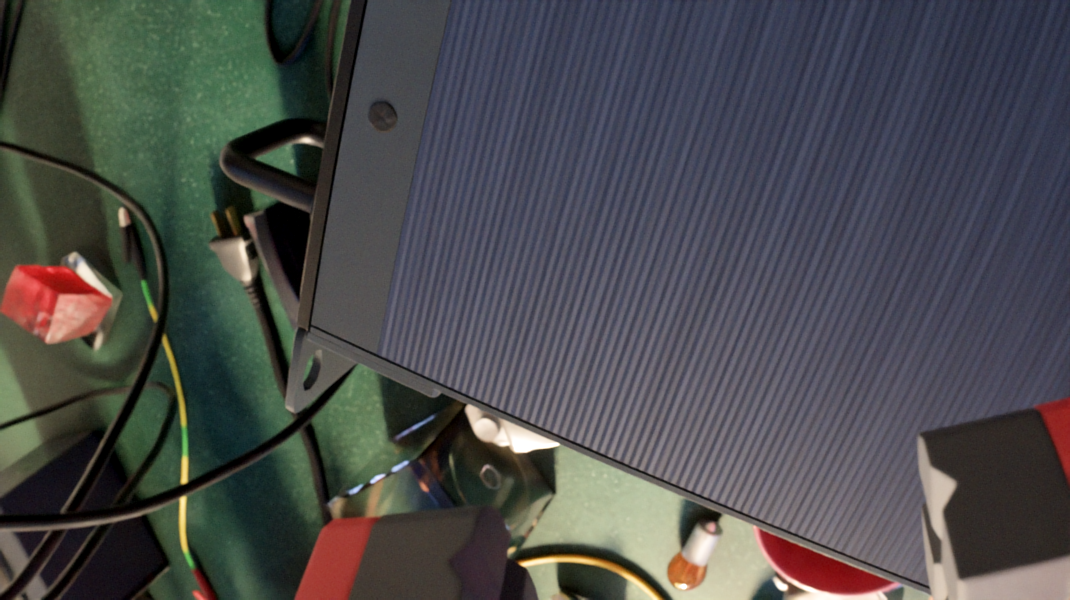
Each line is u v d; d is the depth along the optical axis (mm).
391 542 77
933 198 133
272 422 626
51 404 720
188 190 583
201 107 557
